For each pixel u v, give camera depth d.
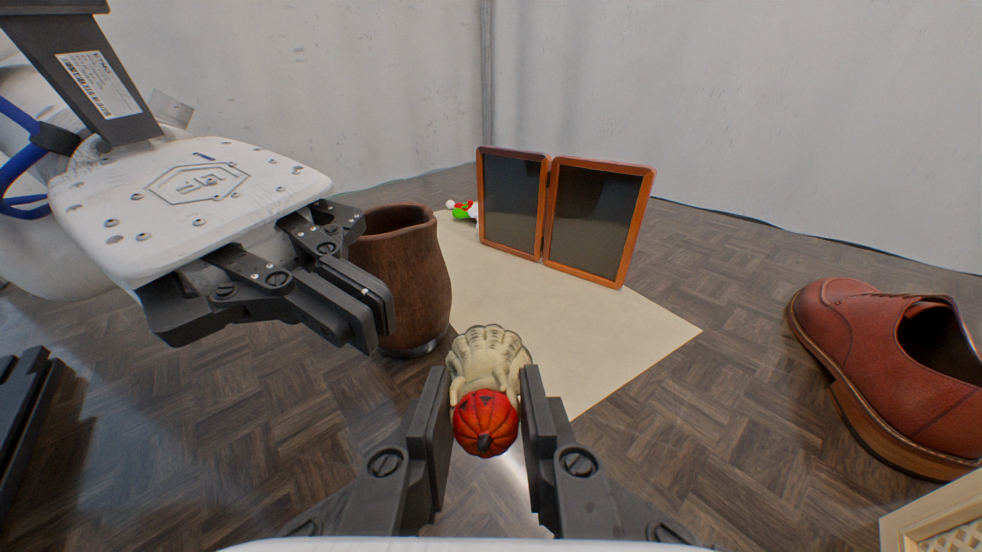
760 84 0.601
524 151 0.484
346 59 0.817
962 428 0.235
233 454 0.306
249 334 0.448
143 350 0.430
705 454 0.287
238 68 0.689
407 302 0.337
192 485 0.284
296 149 0.831
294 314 0.142
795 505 0.252
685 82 0.686
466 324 0.446
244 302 0.131
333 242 0.153
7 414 0.301
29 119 0.141
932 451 0.251
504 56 1.025
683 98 0.700
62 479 0.293
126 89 0.149
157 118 0.180
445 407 0.108
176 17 0.608
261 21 0.691
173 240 0.122
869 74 0.495
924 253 0.522
